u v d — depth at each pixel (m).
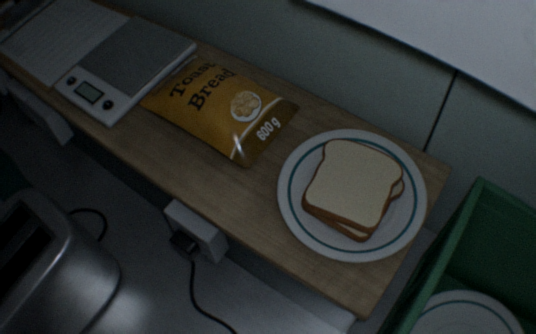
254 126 0.563
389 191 0.531
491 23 0.245
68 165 0.839
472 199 0.472
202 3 0.666
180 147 0.620
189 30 0.746
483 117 0.492
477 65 0.277
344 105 0.648
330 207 0.522
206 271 0.717
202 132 0.569
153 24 0.738
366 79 0.578
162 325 0.667
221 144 0.560
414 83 0.528
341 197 0.528
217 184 0.586
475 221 0.538
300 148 0.591
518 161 0.501
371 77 0.569
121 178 0.794
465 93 0.485
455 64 0.289
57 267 0.532
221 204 0.569
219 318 0.673
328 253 0.510
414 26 0.288
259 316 0.674
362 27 0.514
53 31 0.783
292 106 0.598
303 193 0.534
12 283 0.551
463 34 0.266
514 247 0.520
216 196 0.576
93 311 0.651
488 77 0.278
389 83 0.557
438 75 0.493
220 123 0.554
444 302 0.635
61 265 0.538
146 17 0.789
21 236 0.546
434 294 0.667
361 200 0.525
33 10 0.834
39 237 0.563
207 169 0.599
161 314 0.677
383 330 0.621
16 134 0.891
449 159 0.587
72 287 0.574
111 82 0.664
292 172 0.575
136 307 0.683
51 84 0.699
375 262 0.520
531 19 0.223
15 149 0.868
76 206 0.788
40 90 0.698
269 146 0.616
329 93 0.649
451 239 0.447
